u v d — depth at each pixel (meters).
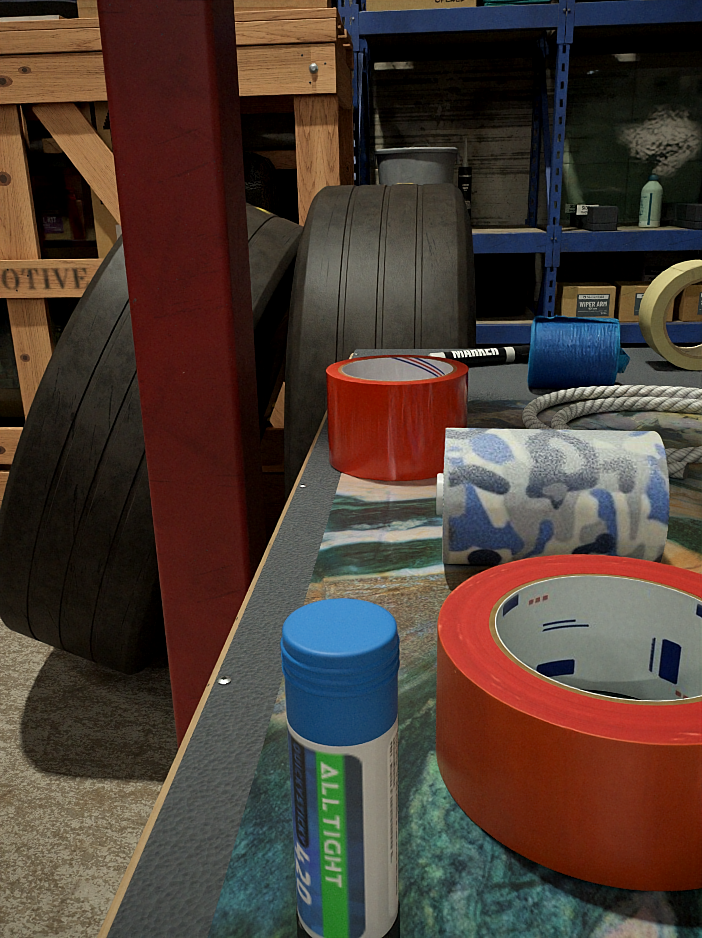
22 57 2.057
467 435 0.398
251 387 0.851
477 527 0.382
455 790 0.256
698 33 2.895
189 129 0.713
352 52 2.424
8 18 2.043
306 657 0.168
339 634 0.173
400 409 0.522
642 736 0.210
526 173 3.210
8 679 1.801
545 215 3.254
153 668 1.830
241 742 0.288
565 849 0.226
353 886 0.185
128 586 1.349
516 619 0.291
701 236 2.622
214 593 0.861
